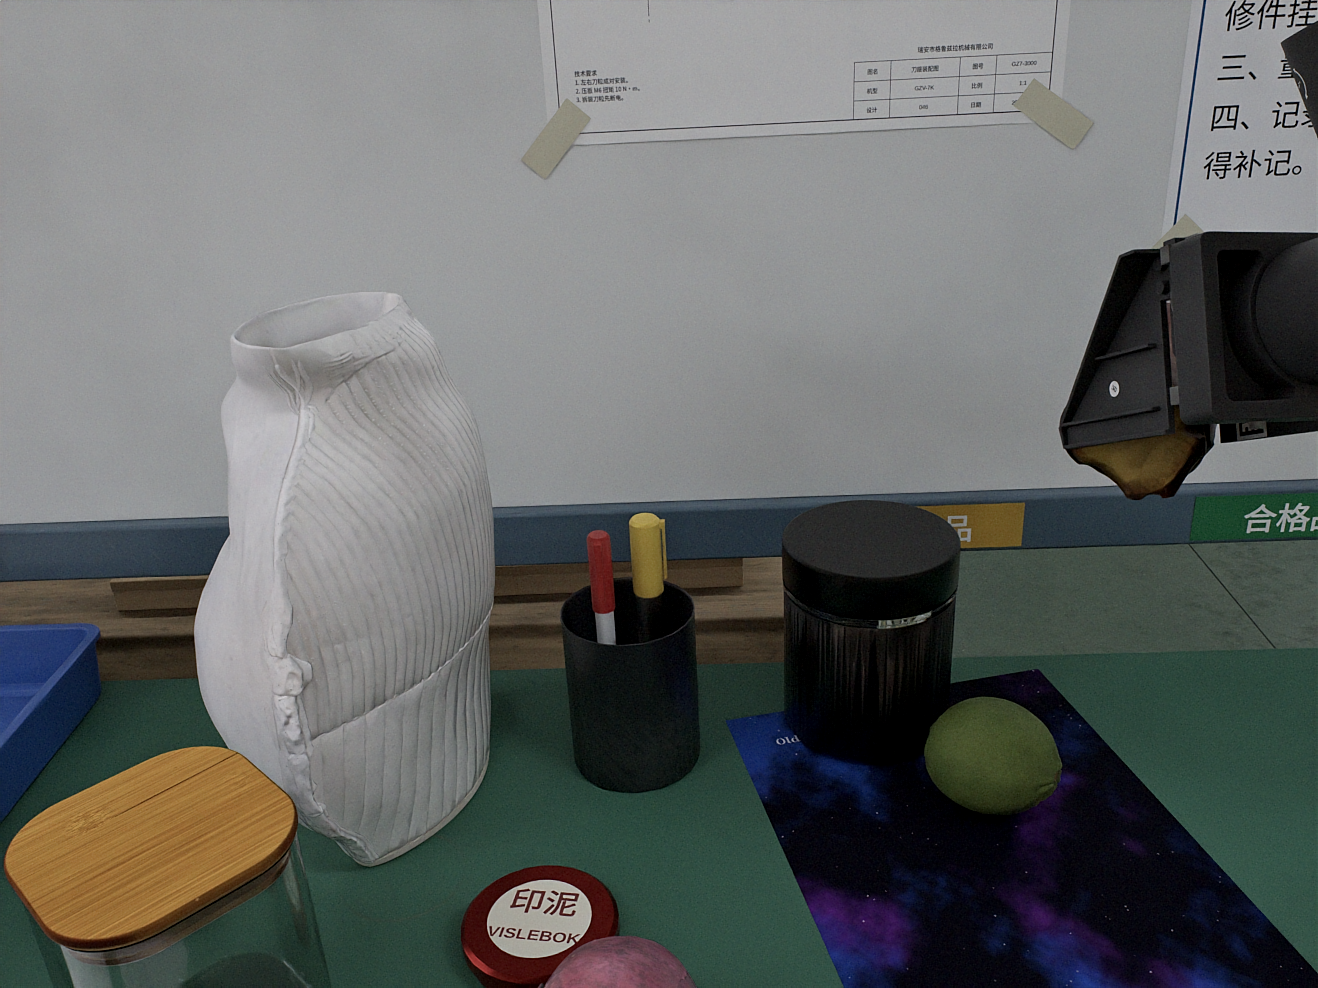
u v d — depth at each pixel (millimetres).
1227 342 465
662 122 691
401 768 607
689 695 672
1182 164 693
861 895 596
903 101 682
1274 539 782
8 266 740
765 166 701
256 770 510
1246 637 2233
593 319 743
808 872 613
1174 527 781
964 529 785
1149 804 646
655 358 753
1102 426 523
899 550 661
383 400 553
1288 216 703
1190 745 691
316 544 527
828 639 661
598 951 481
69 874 457
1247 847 613
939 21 664
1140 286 493
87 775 720
